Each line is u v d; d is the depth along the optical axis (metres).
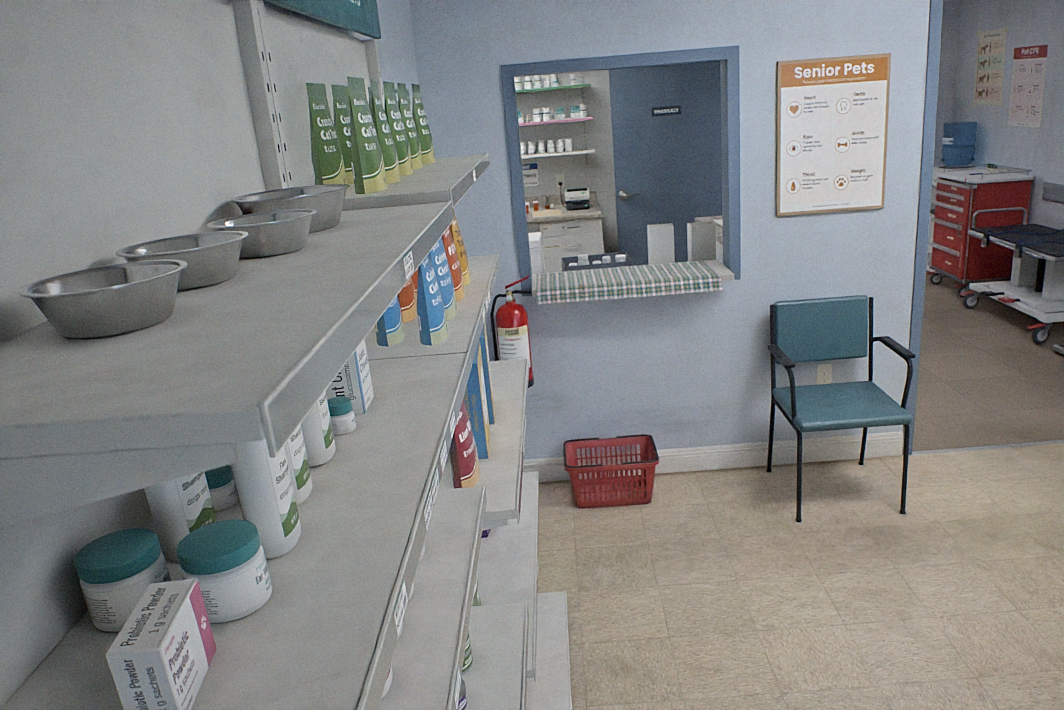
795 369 3.718
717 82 6.321
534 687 2.341
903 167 3.410
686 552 3.209
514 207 3.469
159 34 1.001
